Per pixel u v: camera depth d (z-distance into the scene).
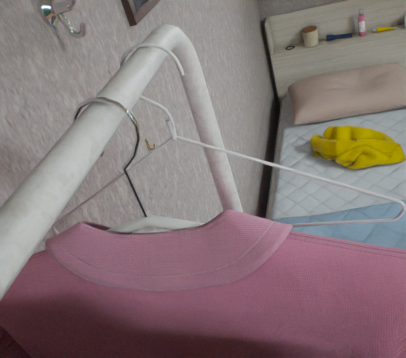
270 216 1.751
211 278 0.338
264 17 2.492
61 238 0.366
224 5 1.694
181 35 0.428
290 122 2.242
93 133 0.265
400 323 0.320
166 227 0.340
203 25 1.400
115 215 0.772
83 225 0.355
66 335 0.427
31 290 0.403
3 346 0.470
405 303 0.311
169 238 0.340
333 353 0.361
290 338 0.361
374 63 2.399
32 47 0.607
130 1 0.877
